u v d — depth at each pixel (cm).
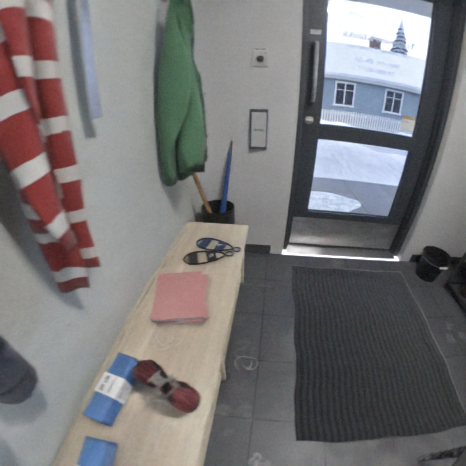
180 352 62.5
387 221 159.8
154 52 67.8
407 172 135.6
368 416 73.1
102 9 37.8
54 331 41.1
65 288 41.2
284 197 147.6
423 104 108.1
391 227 162.0
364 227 165.8
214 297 82.0
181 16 57.8
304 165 145.7
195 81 72.6
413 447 57.8
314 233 175.2
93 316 55.4
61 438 35.8
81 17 29.8
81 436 37.7
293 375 94.6
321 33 96.2
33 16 18.1
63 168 35.3
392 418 70.2
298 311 126.8
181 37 60.9
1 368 16.5
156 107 79.1
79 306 50.1
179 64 64.9
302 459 61.8
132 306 76.5
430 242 150.0
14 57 16.7
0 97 18.1
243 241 112.6
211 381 55.0
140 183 77.0
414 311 119.8
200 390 52.6
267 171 138.9
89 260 48.3
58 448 33.9
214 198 154.6
